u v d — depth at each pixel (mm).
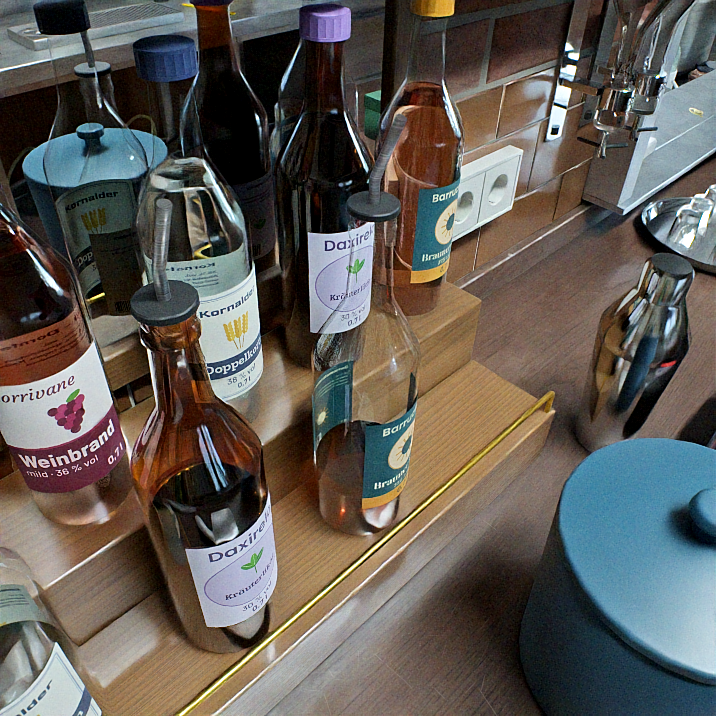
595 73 858
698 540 400
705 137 1234
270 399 545
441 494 539
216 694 438
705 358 836
